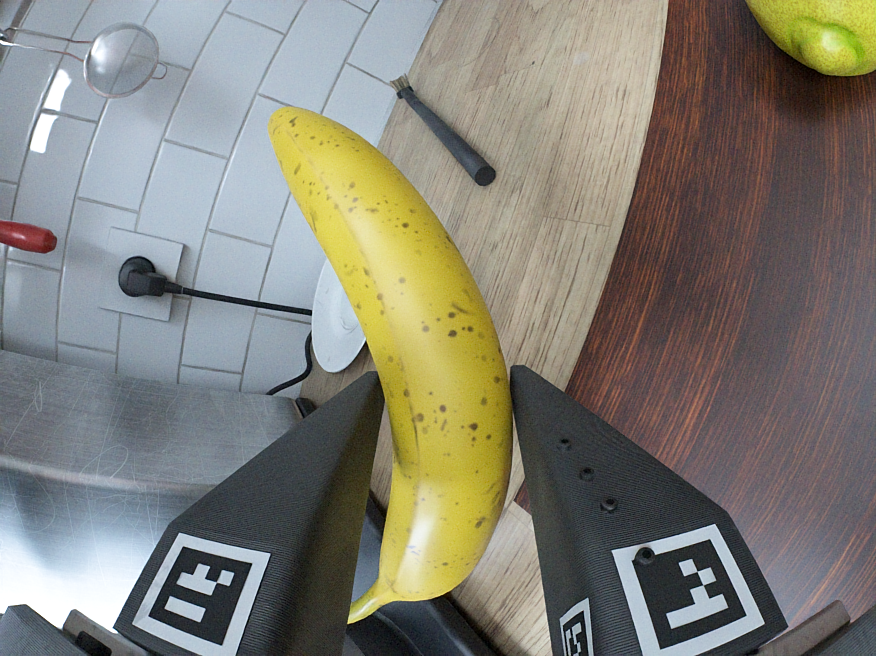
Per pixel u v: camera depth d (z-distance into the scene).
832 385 0.072
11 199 0.172
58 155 0.193
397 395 0.087
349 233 0.086
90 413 0.186
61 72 0.162
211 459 0.218
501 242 0.208
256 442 0.263
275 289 0.376
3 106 0.131
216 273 0.332
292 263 0.378
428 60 0.335
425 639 0.162
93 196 0.231
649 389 0.128
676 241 0.127
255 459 0.064
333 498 0.058
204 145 0.283
